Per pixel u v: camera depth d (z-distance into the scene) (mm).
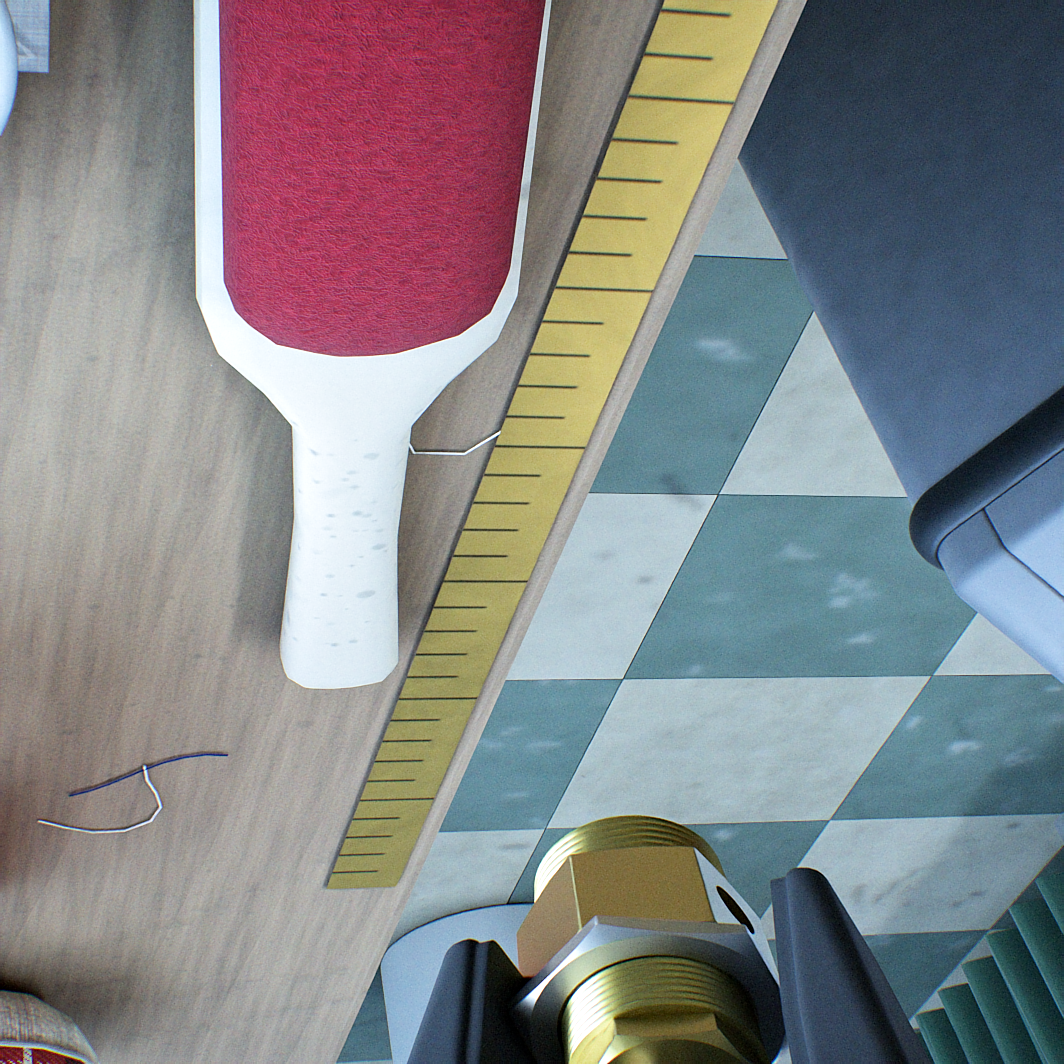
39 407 412
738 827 2369
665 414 1769
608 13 357
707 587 1982
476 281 371
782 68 1157
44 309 392
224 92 335
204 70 338
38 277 385
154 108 358
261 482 441
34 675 483
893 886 2551
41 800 526
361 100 332
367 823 558
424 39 324
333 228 353
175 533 450
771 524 1918
